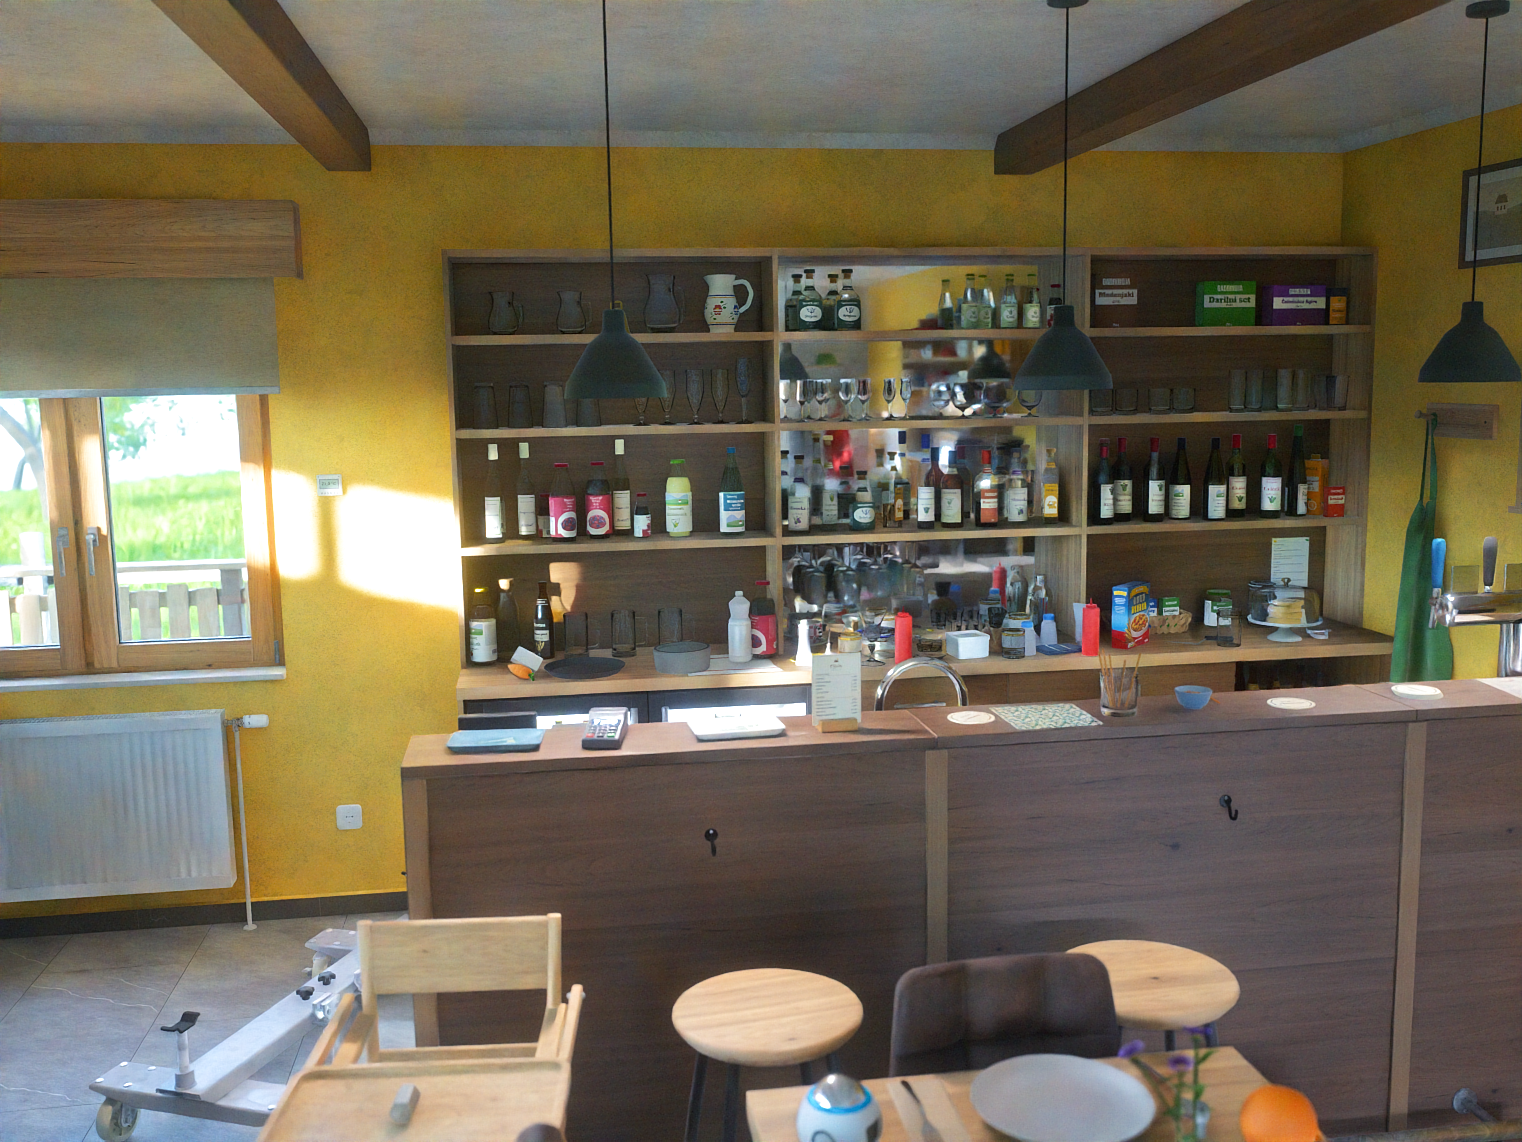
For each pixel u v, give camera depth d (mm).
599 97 4125
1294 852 3054
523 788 2774
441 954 2471
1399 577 4897
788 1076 2942
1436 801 3091
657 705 4459
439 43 3426
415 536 4807
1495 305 4351
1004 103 4321
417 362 4732
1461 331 3282
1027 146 4596
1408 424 4813
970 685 4647
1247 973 3076
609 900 2831
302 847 4888
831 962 2922
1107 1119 2072
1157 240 5071
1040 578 5003
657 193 4779
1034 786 2940
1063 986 2329
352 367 4702
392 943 2464
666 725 3016
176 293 4531
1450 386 4582
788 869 2881
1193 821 3007
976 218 4959
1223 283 4970
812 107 4336
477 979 2481
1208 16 3283
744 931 2884
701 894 2859
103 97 4002
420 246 4684
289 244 4493
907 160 4895
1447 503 4620
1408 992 3134
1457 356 3260
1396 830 3085
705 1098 2920
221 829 4734
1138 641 4846
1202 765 2993
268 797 4848
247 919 4820
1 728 4582
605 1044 2870
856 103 4283
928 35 3427
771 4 3114
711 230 4823
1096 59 3724
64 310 4486
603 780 2797
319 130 3848
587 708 4426
